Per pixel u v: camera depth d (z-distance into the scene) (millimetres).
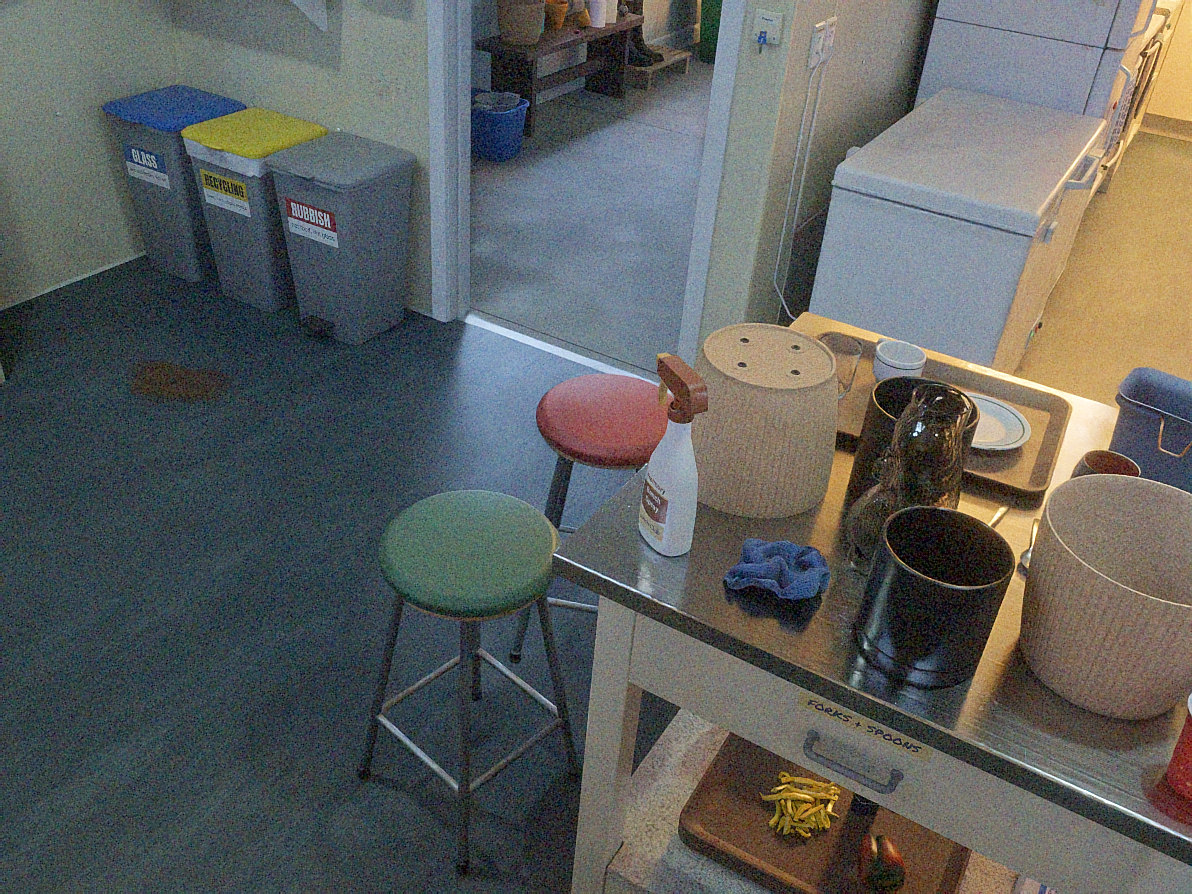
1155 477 1625
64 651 2397
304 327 3716
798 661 1276
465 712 1858
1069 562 1170
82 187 3779
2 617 2469
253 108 3740
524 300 4013
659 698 2412
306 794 2131
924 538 1316
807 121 3084
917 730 1224
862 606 1296
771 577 1369
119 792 2103
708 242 3117
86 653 2397
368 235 3445
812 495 1518
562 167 5244
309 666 2414
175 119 3584
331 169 3302
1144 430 1603
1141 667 1166
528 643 2525
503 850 2058
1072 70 3569
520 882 2005
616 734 1594
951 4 3668
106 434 3100
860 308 3122
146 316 3698
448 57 3315
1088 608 1164
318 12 3443
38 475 2918
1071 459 1694
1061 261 4180
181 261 3898
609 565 1397
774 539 1468
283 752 2212
